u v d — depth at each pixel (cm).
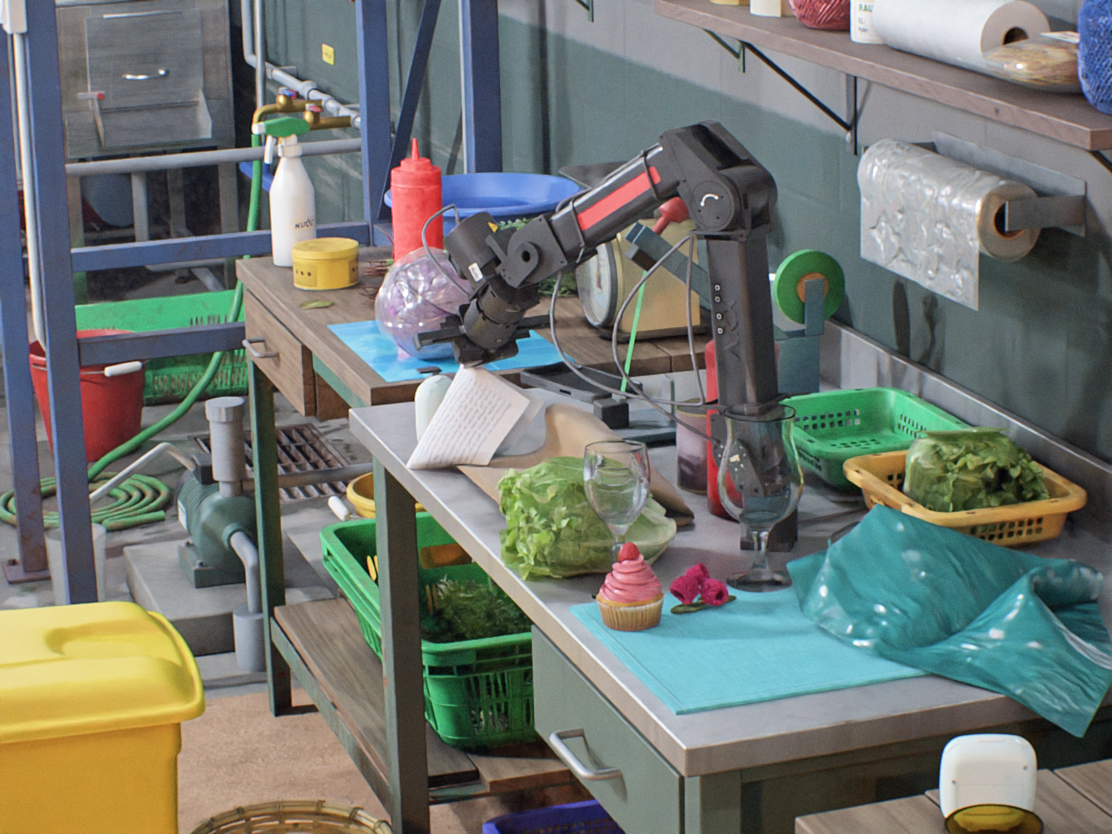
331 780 411.7
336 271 396.0
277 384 398.2
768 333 270.4
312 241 402.7
